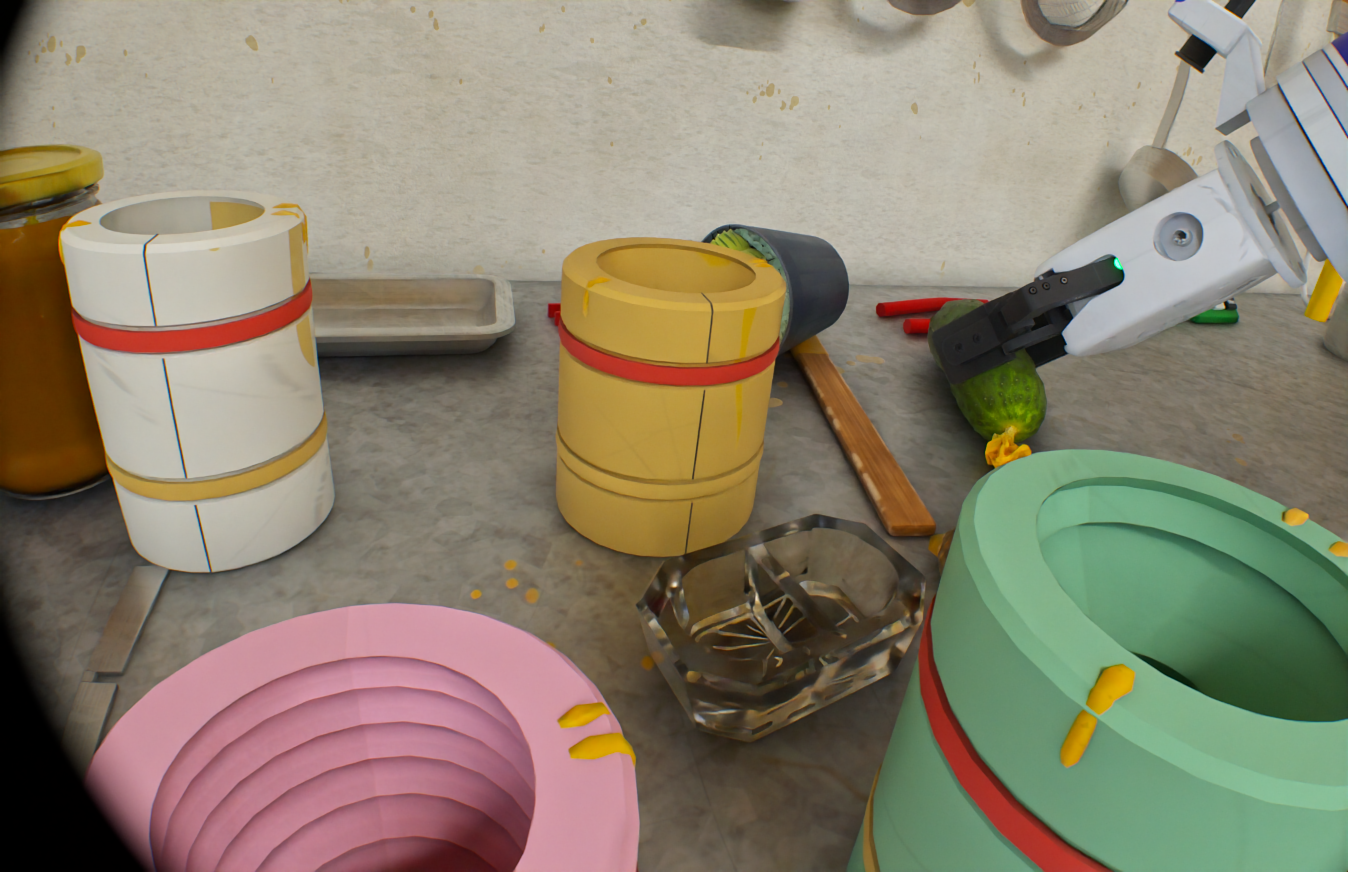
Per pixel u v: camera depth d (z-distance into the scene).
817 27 0.522
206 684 0.100
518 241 0.507
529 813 0.118
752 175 0.550
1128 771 0.080
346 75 0.426
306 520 0.235
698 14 0.489
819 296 0.411
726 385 0.239
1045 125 0.630
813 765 0.188
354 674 0.116
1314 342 0.665
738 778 0.182
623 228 0.530
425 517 0.260
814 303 0.407
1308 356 0.617
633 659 0.214
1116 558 0.139
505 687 0.112
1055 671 0.088
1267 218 0.297
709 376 0.233
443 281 0.441
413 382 0.353
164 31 0.376
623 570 0.250
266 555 0.223
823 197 0.580
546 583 0.239
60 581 0.193
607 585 0.242
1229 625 0.128
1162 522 0.137
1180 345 0.589
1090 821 0.084
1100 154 0.666
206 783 0.098
